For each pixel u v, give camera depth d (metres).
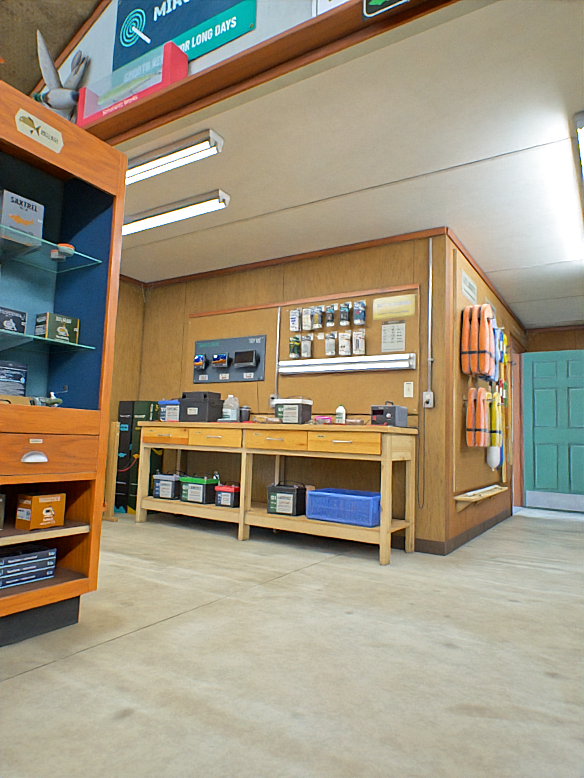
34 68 3.279
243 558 3.381
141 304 5.632
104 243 2.352
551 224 3.798
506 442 5.360
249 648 1.947
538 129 2.669
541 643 2.102
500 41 2.097
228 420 4.244
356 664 1.842
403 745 1.360
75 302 2.424
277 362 4.496
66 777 1.187
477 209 3.600
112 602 2.415
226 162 3.102
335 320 4.322
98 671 1.716
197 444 4.260
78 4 3.044
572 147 2.817
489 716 1.521
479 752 1.341
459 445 3.986
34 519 2.024
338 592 2.704
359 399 4.126
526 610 2.520
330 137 2.806
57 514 2.113
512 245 4.222
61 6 3.013
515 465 6.888
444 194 3.401
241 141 2.875
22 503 2.047
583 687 1.728
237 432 4.047
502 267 4.751
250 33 2.412
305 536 4.222
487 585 2.944
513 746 1.374
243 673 1.740
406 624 2.265
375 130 2.728
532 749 1.363
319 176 3.227
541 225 3.822
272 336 4.657
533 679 1.774
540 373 6.793
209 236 4.265
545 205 3.504
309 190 3.413
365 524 3.474
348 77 2.337
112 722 1.418
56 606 2.062
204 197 3.509
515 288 5.368
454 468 3.888
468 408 3.979
